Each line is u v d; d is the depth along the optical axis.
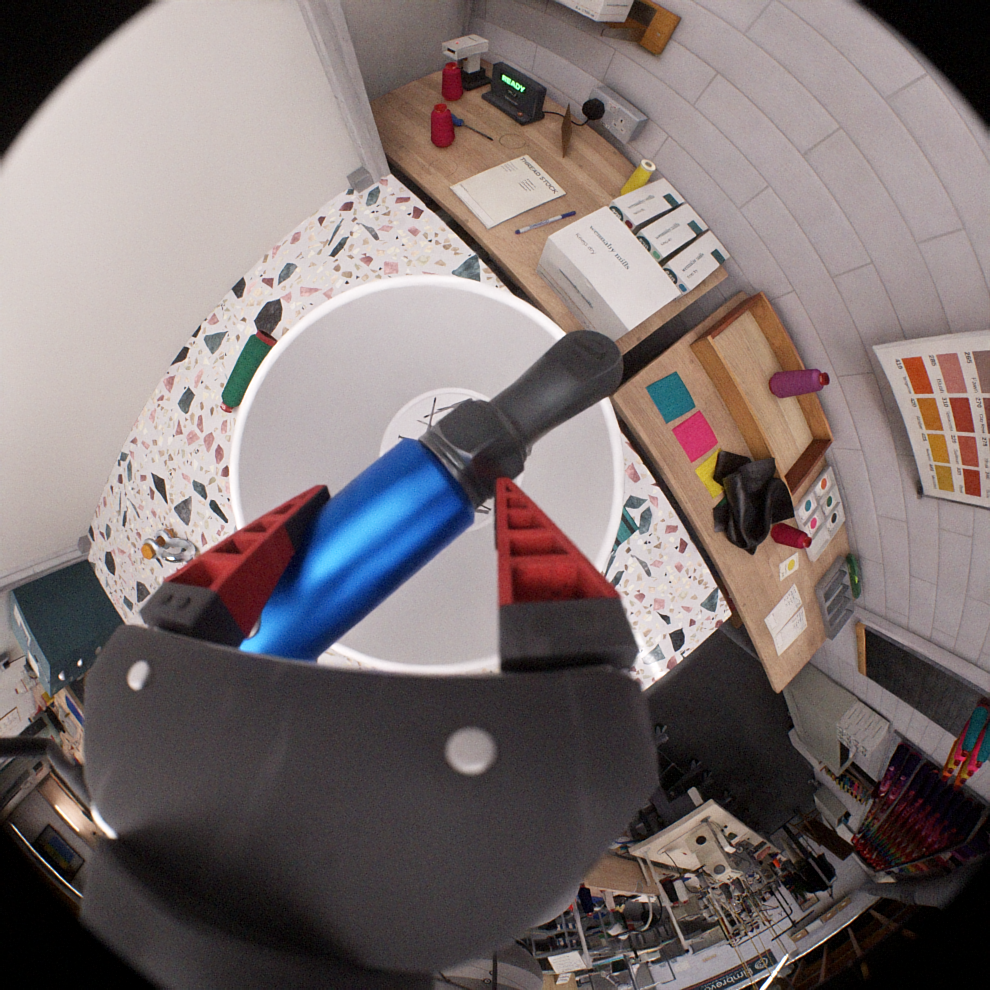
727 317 0.599
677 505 0.774
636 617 0.666
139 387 0.454
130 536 0.540
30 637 0.415
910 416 0.347
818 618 0.810
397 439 0.568
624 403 0.654
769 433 0.688
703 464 0.687
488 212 0.565
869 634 0.752
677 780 1.720
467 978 0.109
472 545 0.526
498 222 0.571
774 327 0.606
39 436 0.238
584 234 0.473
